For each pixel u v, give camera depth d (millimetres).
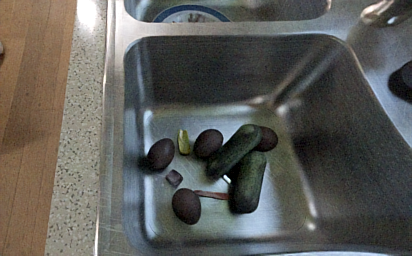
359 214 389
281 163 532
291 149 539
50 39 1611
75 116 336
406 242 325
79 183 297
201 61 457
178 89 529
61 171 302
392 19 411
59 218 279
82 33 400
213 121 571
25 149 1286
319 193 471
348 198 406
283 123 566
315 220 473
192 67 470
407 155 332
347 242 366
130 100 422
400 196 340
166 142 483
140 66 449
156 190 497
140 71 460
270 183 514
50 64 1525
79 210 284
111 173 301
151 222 469
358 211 391
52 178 1226
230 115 579
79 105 343
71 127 328
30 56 1545
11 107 1387
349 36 413
